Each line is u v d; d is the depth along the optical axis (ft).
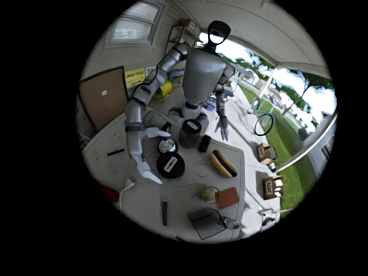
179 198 0.529
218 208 0.498
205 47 1.061
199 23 5.423
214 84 1.408
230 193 0.684
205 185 0.740
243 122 7.108
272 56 6.031
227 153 1.230
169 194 0.529
